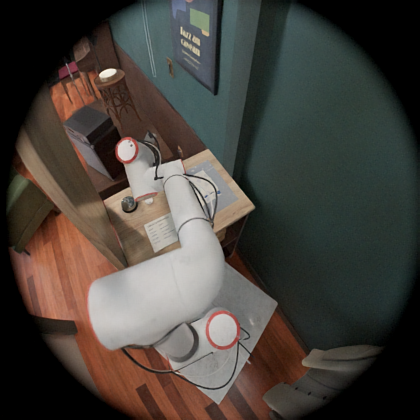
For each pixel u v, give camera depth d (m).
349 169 0.524
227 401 1.307
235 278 0.875
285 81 0.569
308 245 0.857
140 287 0.268
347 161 0.518
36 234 1.845
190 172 1.056
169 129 1.912
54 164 0.331
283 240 1.028
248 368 1.429
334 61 0.412
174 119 1.634
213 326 0.596
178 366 0.556
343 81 0.421
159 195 0.978
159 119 2.075
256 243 1.364
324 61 0.434
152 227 0.888
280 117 0.661
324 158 0.584
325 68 0.442
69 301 1.574
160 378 1.362
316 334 1.171
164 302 0.266
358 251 0.618
